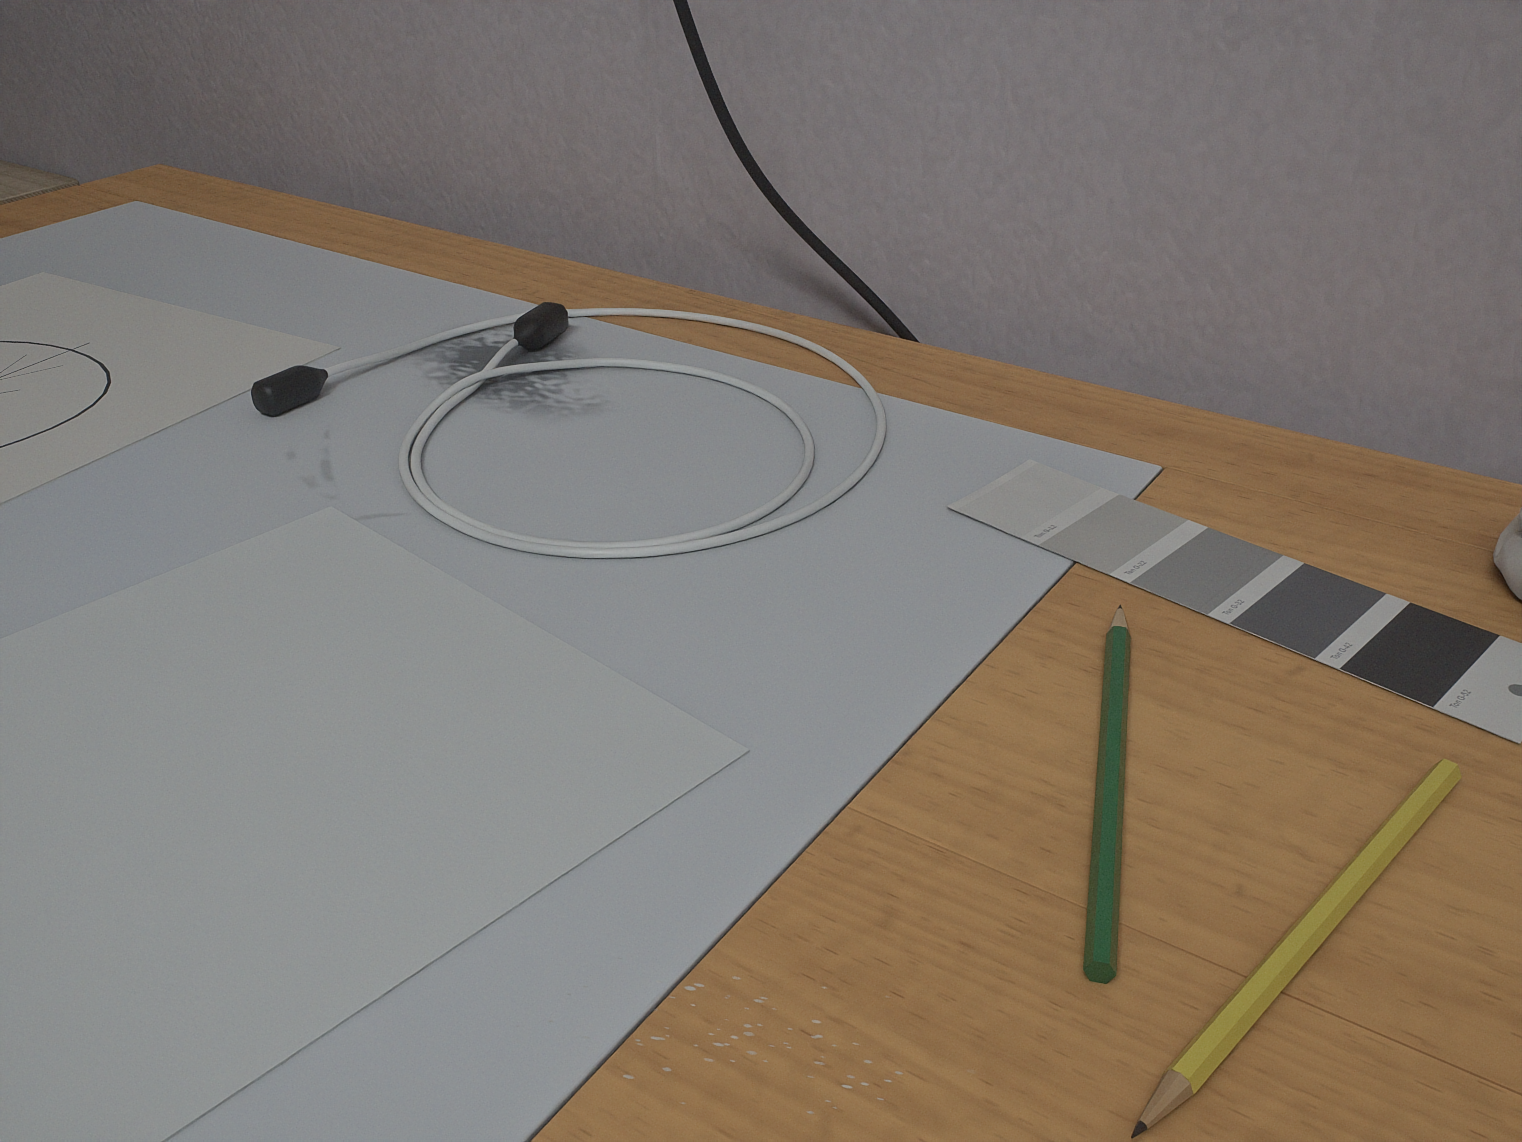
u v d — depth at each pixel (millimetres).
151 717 408
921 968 326
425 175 842
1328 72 541
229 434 572
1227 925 337
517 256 762
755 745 397
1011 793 379
